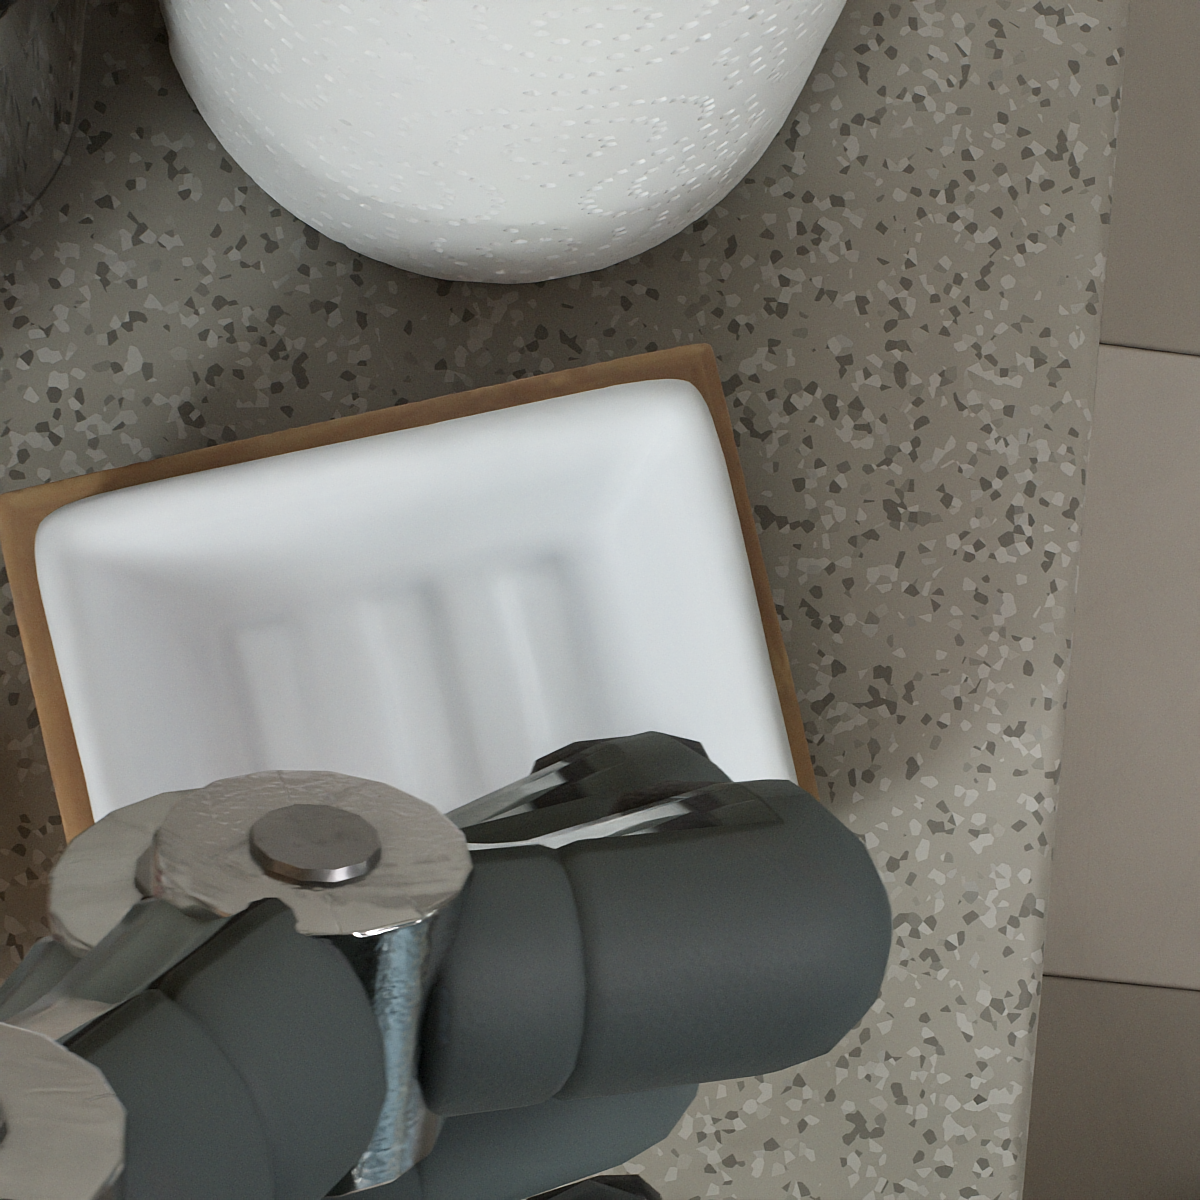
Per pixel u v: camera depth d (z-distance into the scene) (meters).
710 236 0.569
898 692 0.570
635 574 0.537
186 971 0.124
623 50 0.431
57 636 0.504
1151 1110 1.505
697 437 0.518
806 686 0.568
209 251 0.558
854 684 0.569
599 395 0.516
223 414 0.557
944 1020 0.569
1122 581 1.512
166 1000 0.123
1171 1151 1.505
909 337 0.573
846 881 0.143
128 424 0.555
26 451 0.553
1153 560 1.514
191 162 0.558
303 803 0.138
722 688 0.522
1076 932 1.503
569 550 0.541
